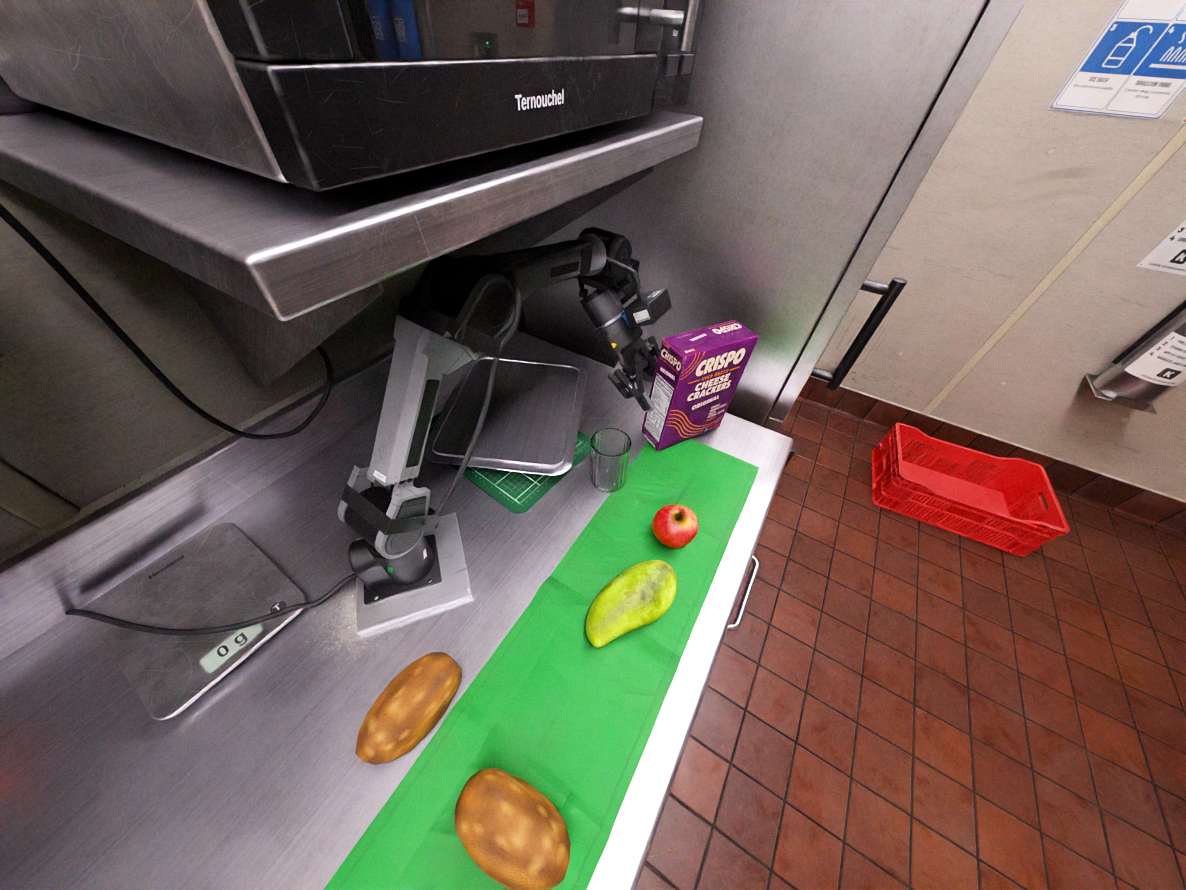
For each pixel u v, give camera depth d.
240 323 0.472
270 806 0.401
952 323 1.796
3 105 0.341
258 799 0.404
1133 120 1.258
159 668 0.462
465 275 0.403
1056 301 1.586
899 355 1.980
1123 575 1.669
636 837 0.399
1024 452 1.954
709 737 1.213
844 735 1.235
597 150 0.377
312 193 0.248
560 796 0.408
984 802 1.143
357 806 0.404
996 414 1.922
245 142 0.209
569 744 0.446
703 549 0.621
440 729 0.449
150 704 0.438
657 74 0.424
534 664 0.499
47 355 0.424
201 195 0.235
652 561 0.547
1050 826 1.116
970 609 1.533
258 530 0.606
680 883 1.004
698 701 0.482
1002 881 1.038
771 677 1.335
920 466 2.017
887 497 1.787
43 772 0.410
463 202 0.271
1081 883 1.044
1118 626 1.518
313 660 0.491
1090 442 1.803
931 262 1.707
